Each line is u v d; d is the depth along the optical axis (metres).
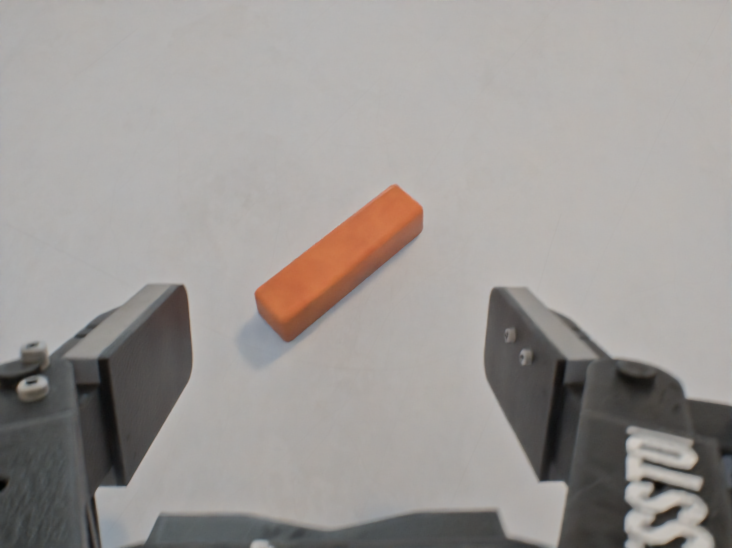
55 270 0.170
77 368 0.073
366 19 0.232
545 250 0.179
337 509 0.139
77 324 0.161
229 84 0.211
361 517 0.139
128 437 0.079
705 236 0.184
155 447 0.145
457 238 0.180
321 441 0.147
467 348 0.162
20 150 0.192
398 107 0.208
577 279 0.174
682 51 0.230
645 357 0.162
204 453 0.145
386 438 0.148
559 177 0.194
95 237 0.176
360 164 0.194
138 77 0.211
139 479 0.141
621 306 0.170
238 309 0.165
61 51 0.217
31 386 0.059
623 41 0.231
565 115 0.209
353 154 0.196
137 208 0.182
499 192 0.190
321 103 0.208
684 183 0.195
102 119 0.200
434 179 0.192
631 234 0.183
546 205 0.188
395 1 0.239
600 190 0.192
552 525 0.139
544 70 0.221
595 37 0.232
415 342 0.162
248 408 0.151
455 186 0.190
